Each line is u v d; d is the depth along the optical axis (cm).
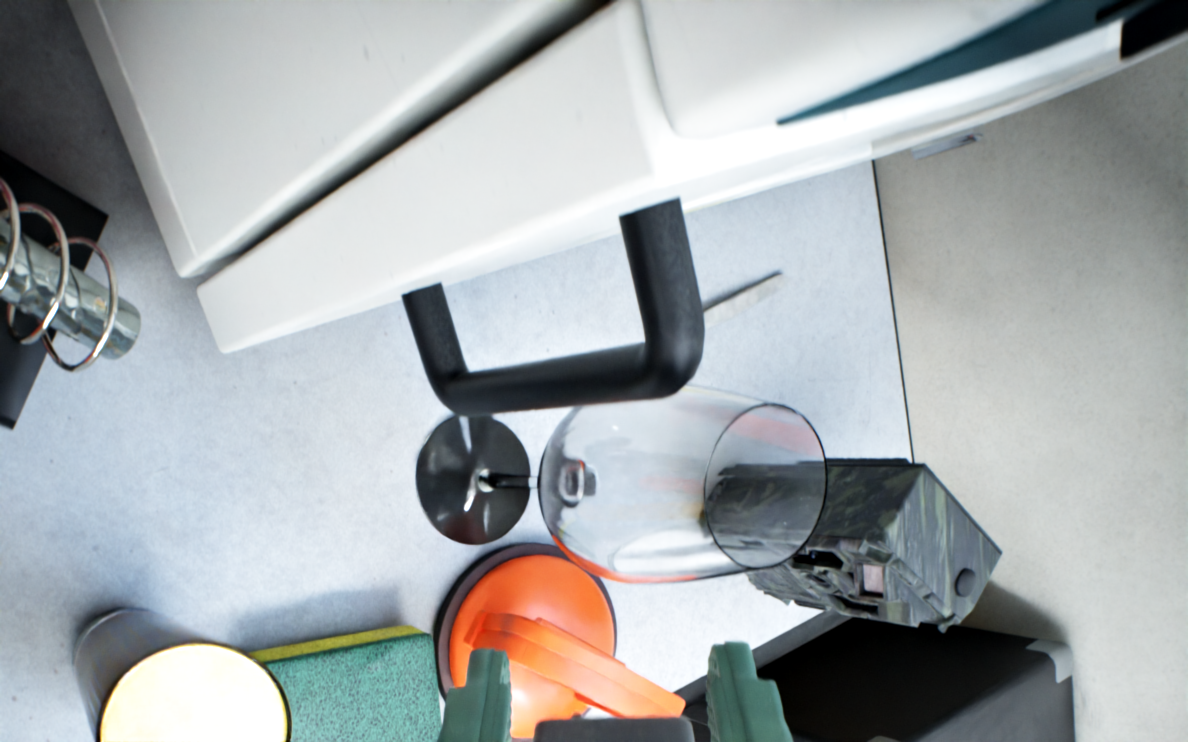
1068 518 101.8
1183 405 87.4
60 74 40.0
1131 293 86.9
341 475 49.5
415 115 22.9
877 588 51.9
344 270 28.4
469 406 35.5
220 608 48.1
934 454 112.3
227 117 30.1
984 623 117.0
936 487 50.0
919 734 96.2
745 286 58.9
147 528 45.6
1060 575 105.5
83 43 40.1
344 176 28.6
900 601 52.5
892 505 49.6
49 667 44.9
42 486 43.1
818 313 62.1
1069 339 93.3
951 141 53.0
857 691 107.6
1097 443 95.6
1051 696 104.7
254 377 46.4
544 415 54.3
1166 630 98.0
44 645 44.6
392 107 22.0
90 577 44.9
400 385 49.9
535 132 18.5
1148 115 80.7
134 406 44.2
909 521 49.6
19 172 37.9
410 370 50.0
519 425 53.7
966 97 19.4
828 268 61.7
